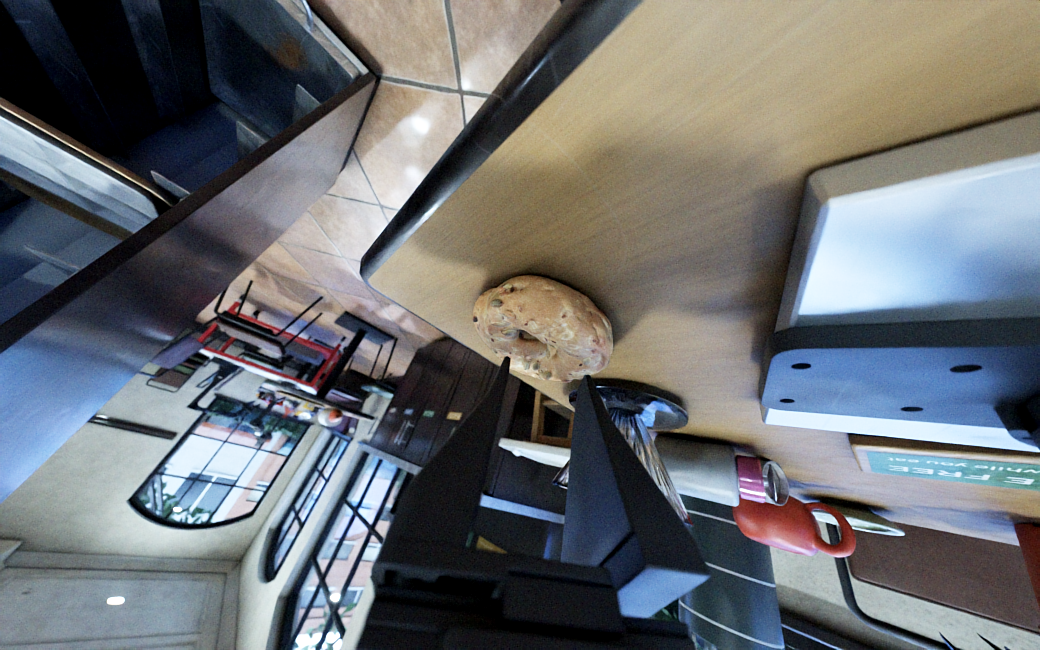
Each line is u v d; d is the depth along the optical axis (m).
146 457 4.011
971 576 0.522
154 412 4.133
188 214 0.418
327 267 1.747
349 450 3.764
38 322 0.319
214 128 0.811
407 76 0.727
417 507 0.072
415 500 0.073
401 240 0.157
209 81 0.753
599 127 0.084
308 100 0.582
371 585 1.966
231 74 0.751
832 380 0.116
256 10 0.612
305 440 5.274
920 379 0.101
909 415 0.122
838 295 0.092
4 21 0.408
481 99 0.726
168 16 0.578
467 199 0.121
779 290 0.117
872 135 0.070
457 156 0.108
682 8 0.061
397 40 0.667
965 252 0.072
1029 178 0.057
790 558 0.792
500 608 0.064
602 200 0.104
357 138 0.920
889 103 0.065
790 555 0.794
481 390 1.372
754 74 0.067
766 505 0.353
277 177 0.585
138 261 0.390
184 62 0.670
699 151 0.083
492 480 1.008
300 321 2.939
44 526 3.410
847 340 0.099
